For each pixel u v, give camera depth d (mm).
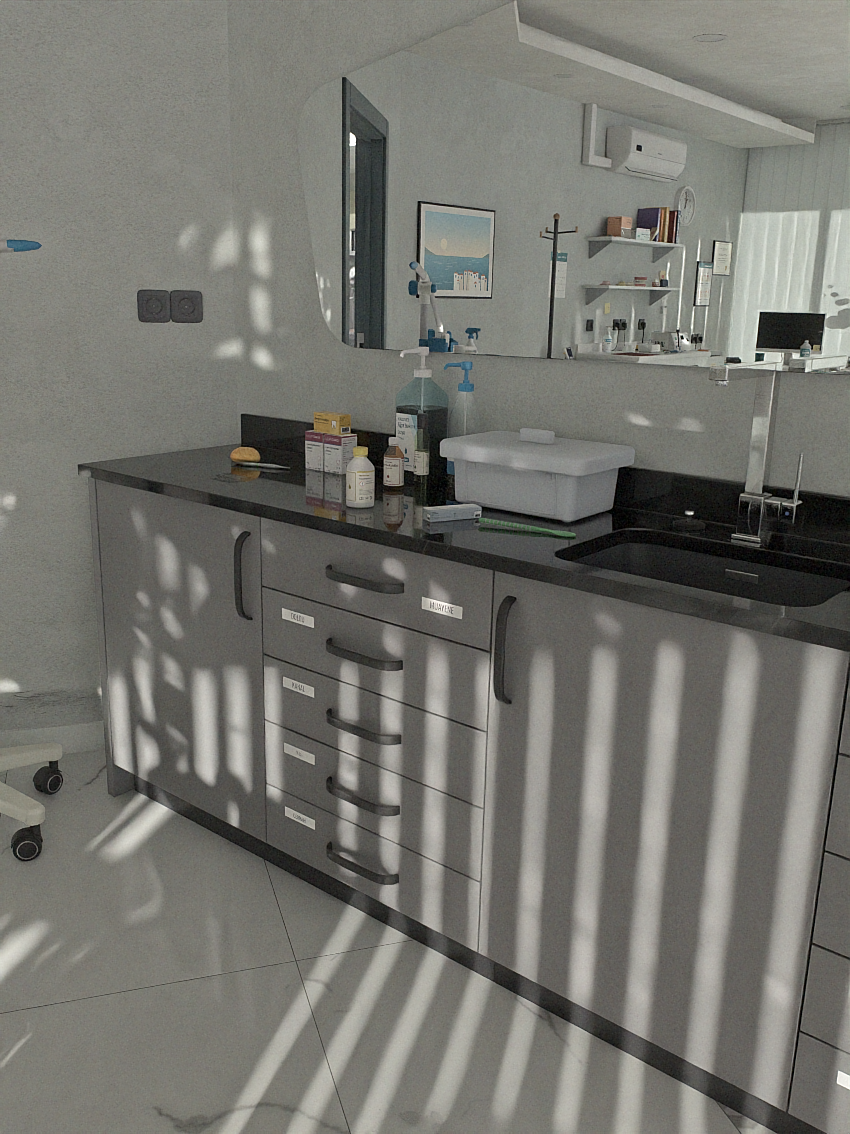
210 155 2637
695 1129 1647
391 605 1890
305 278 2563
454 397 2333
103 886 2274
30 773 2789
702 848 1563
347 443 2377
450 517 1930
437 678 1850
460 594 1778
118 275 2643
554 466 1889
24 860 2357
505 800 1801
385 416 2478
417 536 1803
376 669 1947
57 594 2802
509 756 1776
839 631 1346
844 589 1536
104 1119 1641
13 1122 1631
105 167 2569
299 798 2175
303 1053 1792
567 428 2156
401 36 2240
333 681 2032
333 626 2002
